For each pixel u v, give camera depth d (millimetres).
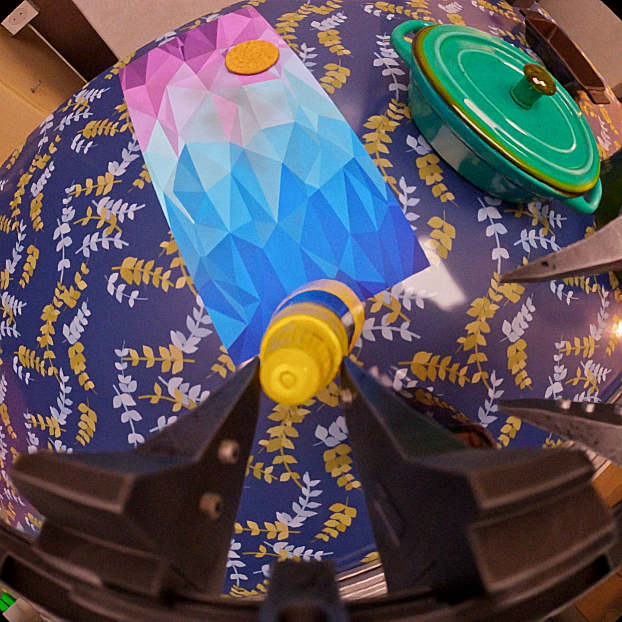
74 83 583
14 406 294
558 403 87
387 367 292
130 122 286
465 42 194
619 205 232
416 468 50
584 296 291
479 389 293
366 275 288
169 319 291
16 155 285
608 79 758
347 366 99
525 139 197
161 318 291
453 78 195
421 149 287
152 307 291
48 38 476
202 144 285
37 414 294
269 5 281
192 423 66
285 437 294
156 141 285
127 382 293
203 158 285
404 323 291
